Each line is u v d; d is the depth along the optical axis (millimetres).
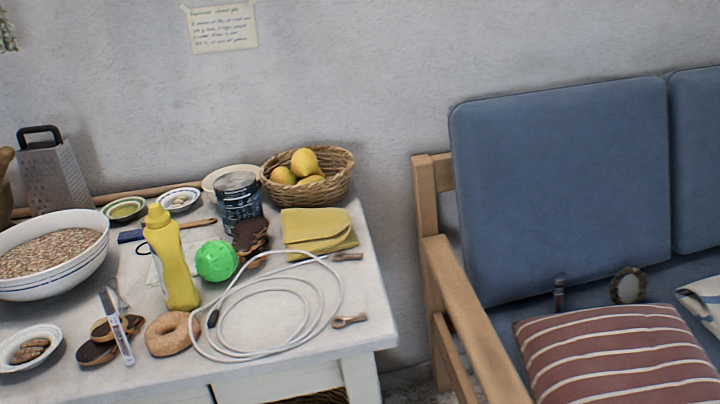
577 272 1458
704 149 1517
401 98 1418
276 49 1288
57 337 800
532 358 1166
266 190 1302
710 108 1513
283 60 1301
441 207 1553
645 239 1502
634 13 1538
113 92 1205
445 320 1588
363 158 1440
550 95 1395
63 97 1173
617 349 1127
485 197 1354
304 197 1202
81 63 1164
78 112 1193
